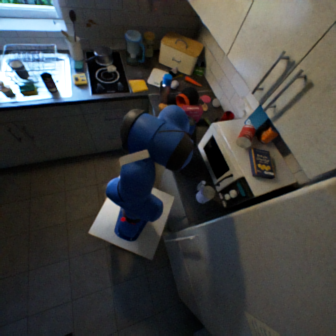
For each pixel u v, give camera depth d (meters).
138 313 1.392
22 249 1.437
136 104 1.400
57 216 1.605
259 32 0.613
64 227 1.575
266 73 0.575
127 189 0.466
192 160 1.099
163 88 1.153
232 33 0.736
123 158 0.432
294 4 0.487
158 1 1.244
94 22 1.258
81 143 1.639
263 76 0.590
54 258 1.453
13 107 1.044
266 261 0.382
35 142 1.433
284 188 0.980
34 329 1.232
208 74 1.483
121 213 0.958
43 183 1.715
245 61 0.700
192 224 1.000
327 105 0.461
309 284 0.290
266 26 0.583
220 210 0.981
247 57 0.687
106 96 1.209
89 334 1.277
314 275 0.279
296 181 0.851
